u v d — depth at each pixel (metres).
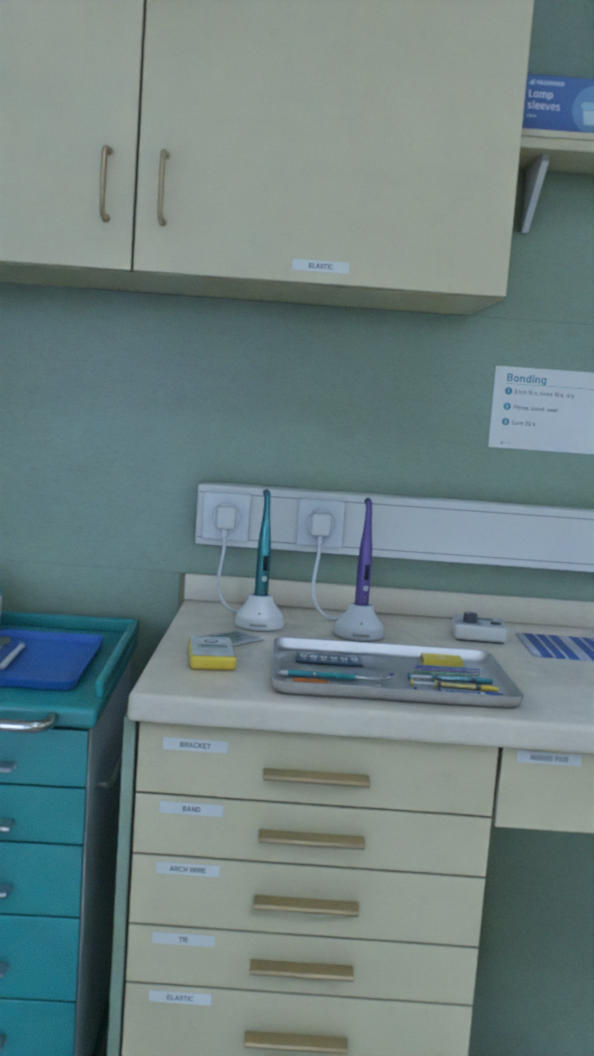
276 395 1.855
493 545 1.827
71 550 1.895
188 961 1.368
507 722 1.301
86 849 1.456
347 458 1.868
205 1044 1.383
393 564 1.893
